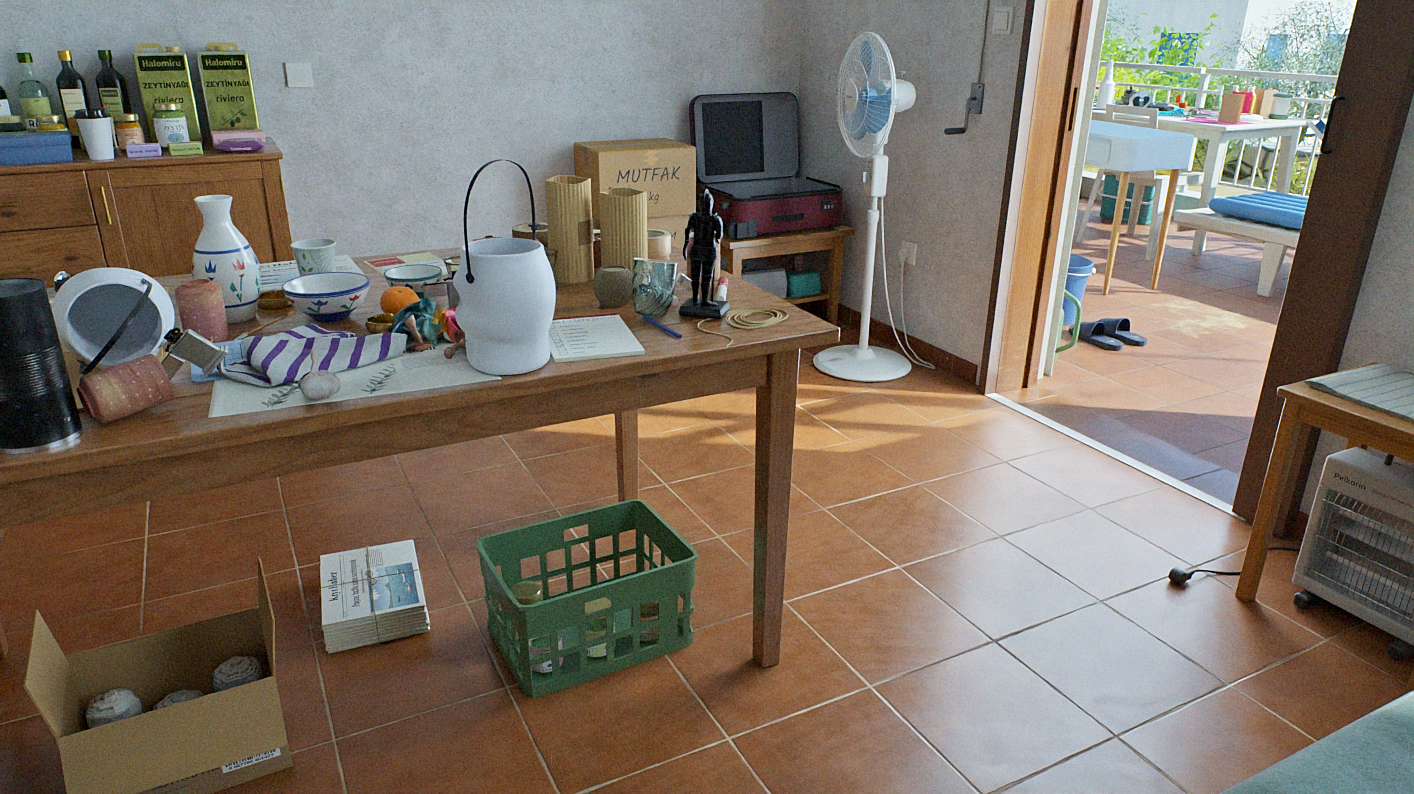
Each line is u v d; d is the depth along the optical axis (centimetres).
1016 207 315.7
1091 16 307.8
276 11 318.3
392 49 338.7
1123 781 169.5
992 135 321.9
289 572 229.3
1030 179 314.1
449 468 281.8
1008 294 327.5
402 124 348.8
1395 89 207.2
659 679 194.1
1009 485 275.3
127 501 129.3
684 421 315.6
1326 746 75.4
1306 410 202.3
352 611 202.4
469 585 224.9
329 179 343.6
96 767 149.7
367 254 358.6
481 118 361.1
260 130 307.7
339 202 347.8
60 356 120.1
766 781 168.7
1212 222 480.7
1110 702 188.9
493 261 137.9
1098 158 447.3
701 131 397.6
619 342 158.0
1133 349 388.0
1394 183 214.9
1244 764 173.6
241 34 315.9
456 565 232.9
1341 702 189.5
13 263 272.4
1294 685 194.2
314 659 198.9
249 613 181.8
